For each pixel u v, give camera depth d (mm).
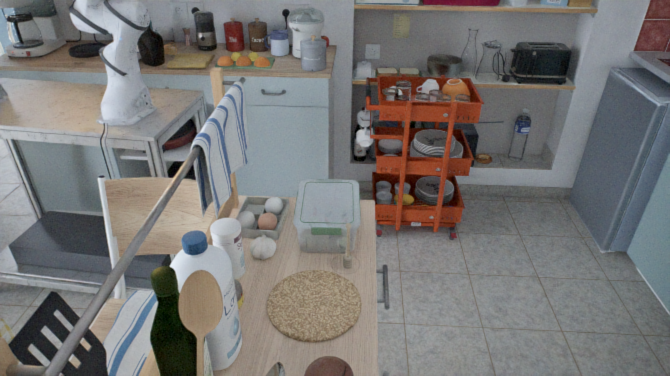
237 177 2433
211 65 2195
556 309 2139
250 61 2177
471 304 2161
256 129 2282
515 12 2531
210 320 577
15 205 2810
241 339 821
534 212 2781
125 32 1592
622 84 2310
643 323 2073
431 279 2299
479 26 2579
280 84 2155
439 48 2653
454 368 1872
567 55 2460
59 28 2410
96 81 2197
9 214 2733
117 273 509
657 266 2117
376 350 822
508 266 2381
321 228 985
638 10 2325
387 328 2041
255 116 2246
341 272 988
